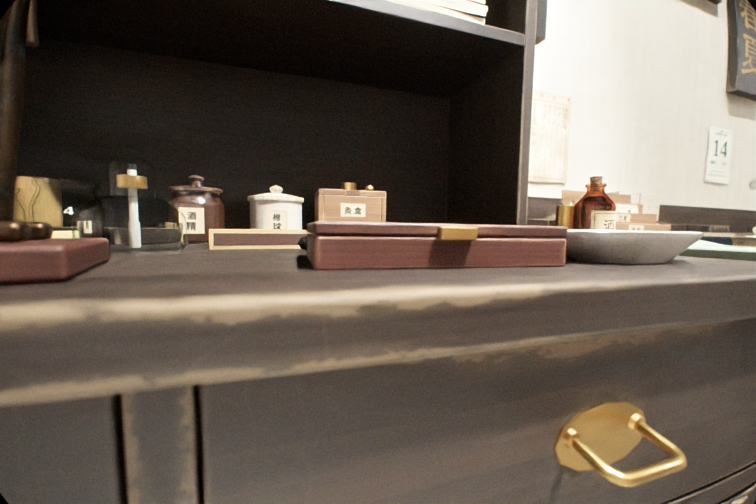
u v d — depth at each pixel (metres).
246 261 0.230
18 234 0.145
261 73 0.631
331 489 0.141
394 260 0.197
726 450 0.234
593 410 0.185
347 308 0.120
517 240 0.217
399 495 0.152
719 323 0.217
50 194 0.474
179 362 0.104
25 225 0.149
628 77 0.967
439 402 0.154
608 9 0.921
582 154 0.937
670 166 1.056
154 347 0.102
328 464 0.139
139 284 0.133
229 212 0.635
